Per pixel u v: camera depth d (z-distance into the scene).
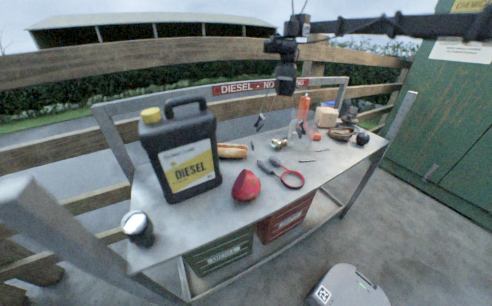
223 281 0.739
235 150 0.585
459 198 1.054
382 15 0.264
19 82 0.325
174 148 0.350
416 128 1.232
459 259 0.799
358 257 0.894
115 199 0.645
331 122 0.818
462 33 0.193
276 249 0.885
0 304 0.524
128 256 0.299
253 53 0.623
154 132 0.308
